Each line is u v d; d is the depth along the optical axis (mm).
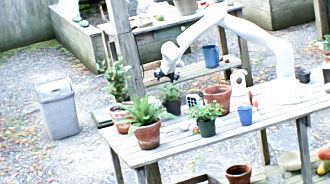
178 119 3918
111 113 3792
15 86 8113
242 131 3599
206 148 5498
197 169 5152
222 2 6554
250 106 3671
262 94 4068
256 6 8689
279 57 3765
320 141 5254
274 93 4049
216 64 6571
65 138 6227
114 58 4009
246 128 3627
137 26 6195
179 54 3576
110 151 3962
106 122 6293
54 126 6167
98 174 5377
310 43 7704
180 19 6169
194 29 3613
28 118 6928
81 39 8240
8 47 9924
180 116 3962
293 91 3833
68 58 8888
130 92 3996
